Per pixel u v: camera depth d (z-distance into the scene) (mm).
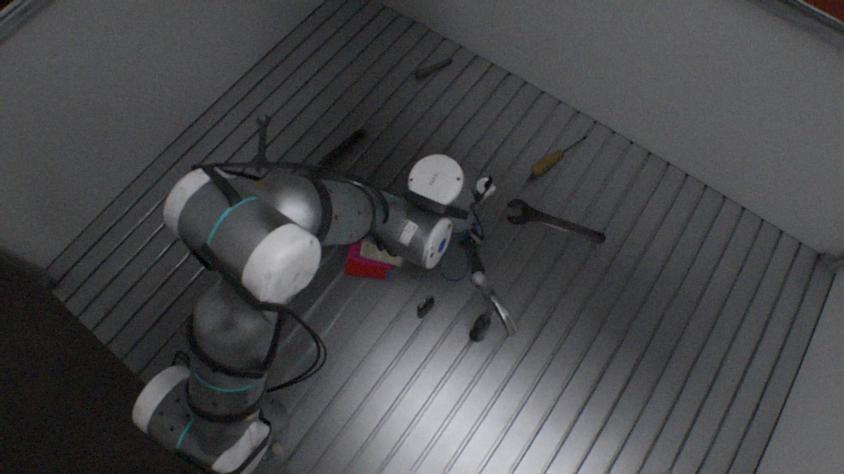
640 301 1271
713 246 1330
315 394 1181
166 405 765
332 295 1276
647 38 1165
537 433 1149
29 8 890
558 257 1330
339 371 1203
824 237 1268
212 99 1496
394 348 1225
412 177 905
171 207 587
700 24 1054
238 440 734
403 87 1531
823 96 995
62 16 981
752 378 1192
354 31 1620
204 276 1294
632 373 1212
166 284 1285
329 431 1149
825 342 1160
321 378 1197
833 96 981
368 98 1515
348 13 1652
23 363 2011
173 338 1230
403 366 1208
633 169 1422
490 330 1242
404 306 1276
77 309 1256
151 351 1217
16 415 1927
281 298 582
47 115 1074
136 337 1230
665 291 1281
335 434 1146
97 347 2044
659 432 1156
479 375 1211
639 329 1242
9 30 882
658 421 1156
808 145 1103
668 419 1158
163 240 1333
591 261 1313
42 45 979
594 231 1337
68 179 1215
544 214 1355
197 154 1438
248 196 594
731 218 1362
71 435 1903
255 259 546
